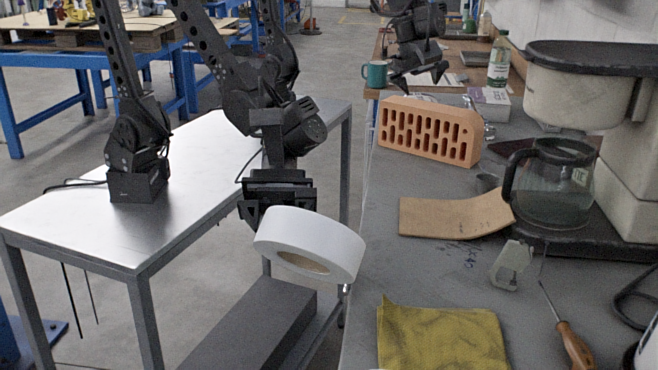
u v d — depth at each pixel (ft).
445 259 2.851
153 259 2.822
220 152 4.117
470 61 7.681
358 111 14.677
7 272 3.259
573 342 2.122
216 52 2.620
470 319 2.368
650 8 3.752
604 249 2.784
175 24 11.326
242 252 8.185
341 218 5.900
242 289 7.334
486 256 2.878
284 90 4.862
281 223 2.279
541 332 2.325
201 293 7.246
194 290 7.306
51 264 7.852
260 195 2.483
